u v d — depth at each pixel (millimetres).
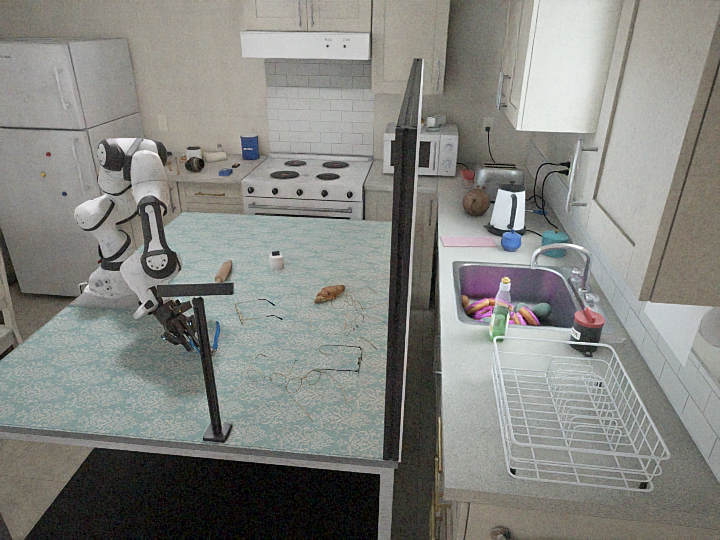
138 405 1511
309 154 3758
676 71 833
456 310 1835
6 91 3089
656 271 875
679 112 797
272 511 1895
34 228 3486
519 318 1974
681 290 883
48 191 3349
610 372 1529
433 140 3239
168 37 3557
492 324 1651
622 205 1021
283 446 1372
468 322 1764
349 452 1355
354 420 1462
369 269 2326
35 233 3503
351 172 3425
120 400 1529
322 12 3074
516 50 2391
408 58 3125
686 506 1113
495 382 1426
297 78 3559
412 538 2059
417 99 1288
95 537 1796
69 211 3395
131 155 1664
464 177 3105
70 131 3154
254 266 2344
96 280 2060
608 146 1120
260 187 3246
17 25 3649
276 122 3710
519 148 3587
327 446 1373
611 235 1047
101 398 1537
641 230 907
